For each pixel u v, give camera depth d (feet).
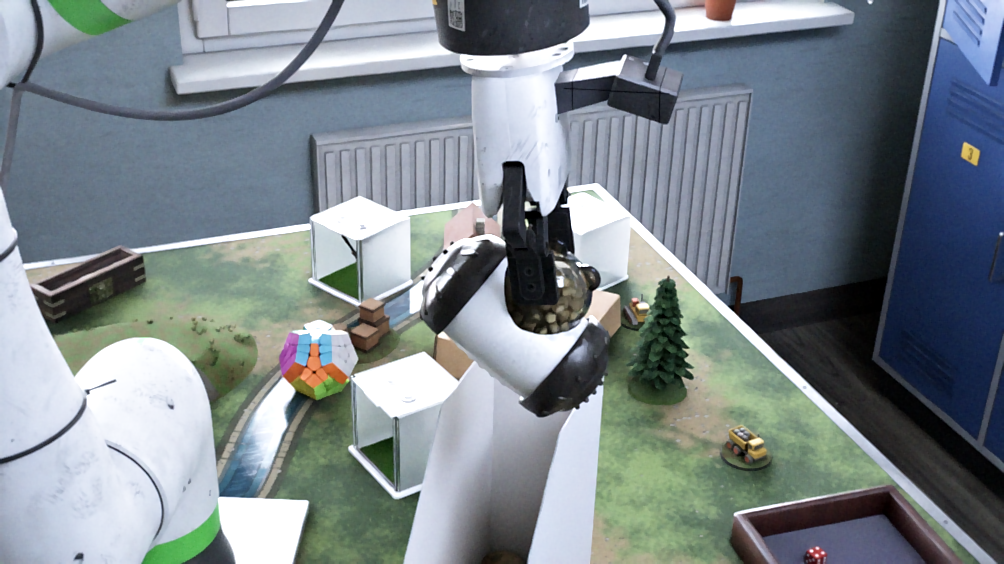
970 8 8.597
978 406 9.495
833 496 4.589
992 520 9.401
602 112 9.796
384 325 5.653
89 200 8.821
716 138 10.265
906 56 10.802
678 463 4.962
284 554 4.385
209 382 5.236
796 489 4.843
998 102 8.823
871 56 10.670
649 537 4.582
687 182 10.360
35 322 3.121
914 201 9.820
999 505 9.555
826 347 11.420
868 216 11.467
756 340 5.756
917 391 10.142
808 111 10.694
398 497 4.724
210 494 4.040
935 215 9.617
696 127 10.172
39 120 8.453
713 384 5.446
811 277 11.554
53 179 8.665
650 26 9.608
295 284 6.088
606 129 9.879
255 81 8.551
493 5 2.641
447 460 3.525
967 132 9.156
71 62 8.357
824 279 11.622
